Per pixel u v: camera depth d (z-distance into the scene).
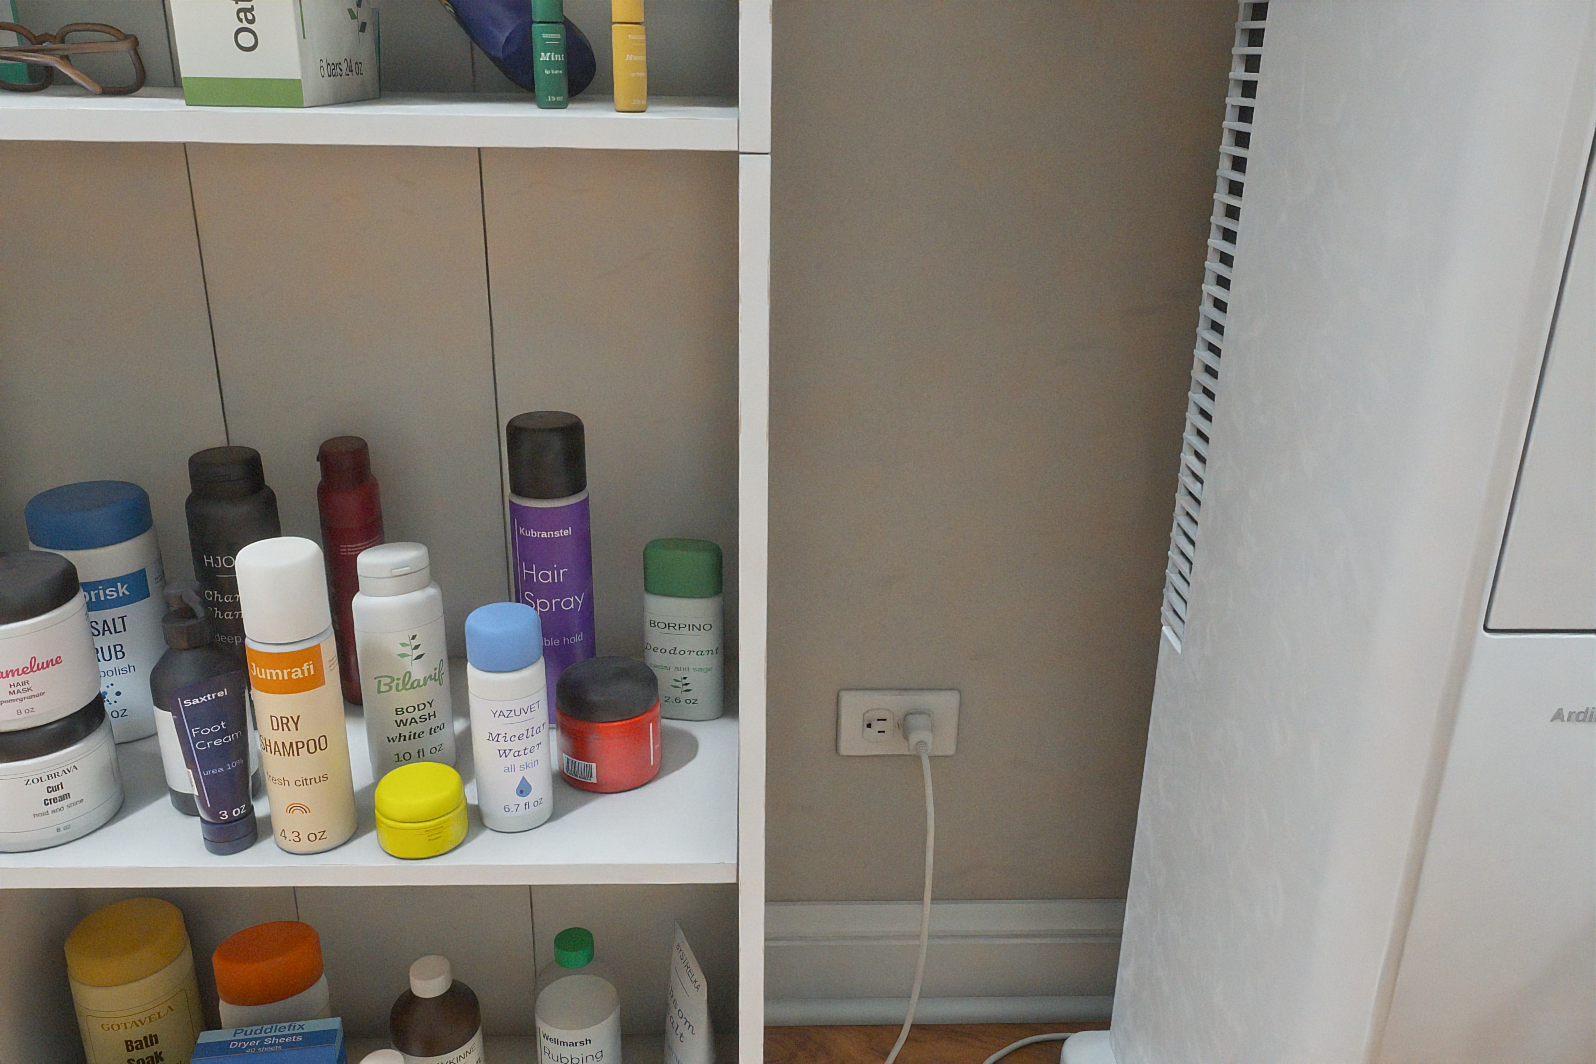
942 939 1.295
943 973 1.307
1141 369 1.103
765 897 1.283
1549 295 0.583
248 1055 0.983
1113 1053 1.149
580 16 0.901
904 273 1.067
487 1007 1.203
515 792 0.824
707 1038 1.059
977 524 1.149
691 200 0.948
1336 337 0.716
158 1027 1.069
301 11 0.660
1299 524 0.764
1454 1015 0.729
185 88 0.663
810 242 1.055
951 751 1.225
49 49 0.739
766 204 0.663
